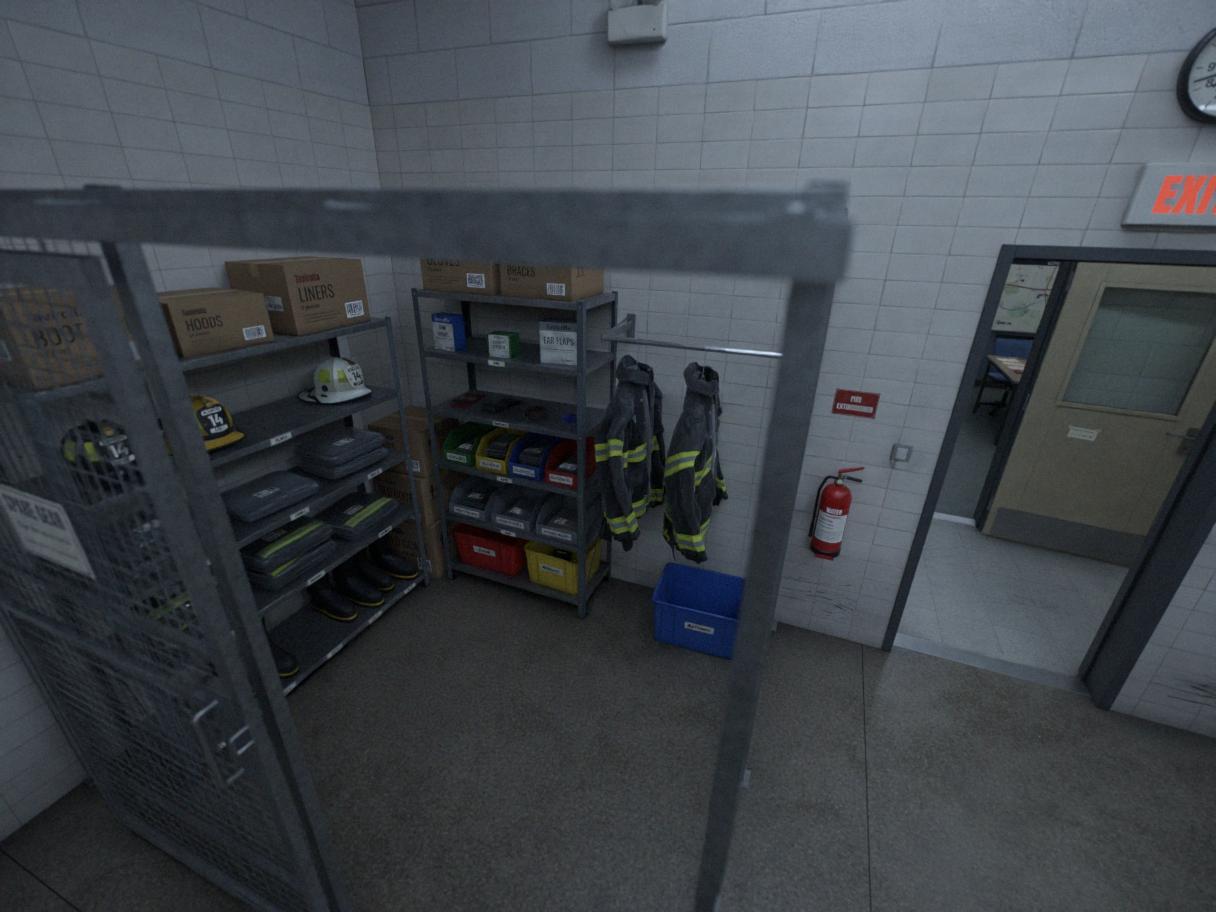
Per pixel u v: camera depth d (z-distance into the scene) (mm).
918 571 3758
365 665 2888
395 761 2386
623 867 2013
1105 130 1944
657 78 2422
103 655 1463
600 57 2477
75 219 780
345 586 3151
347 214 595
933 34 2021
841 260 430
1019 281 7411
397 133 3007
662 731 2550
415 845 2070
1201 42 1758
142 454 975
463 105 2805
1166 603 2425
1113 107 1914
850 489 2789
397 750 2435
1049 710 2700
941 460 2558
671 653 3008
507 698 2708
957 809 2235
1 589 1610
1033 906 1922
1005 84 1997
